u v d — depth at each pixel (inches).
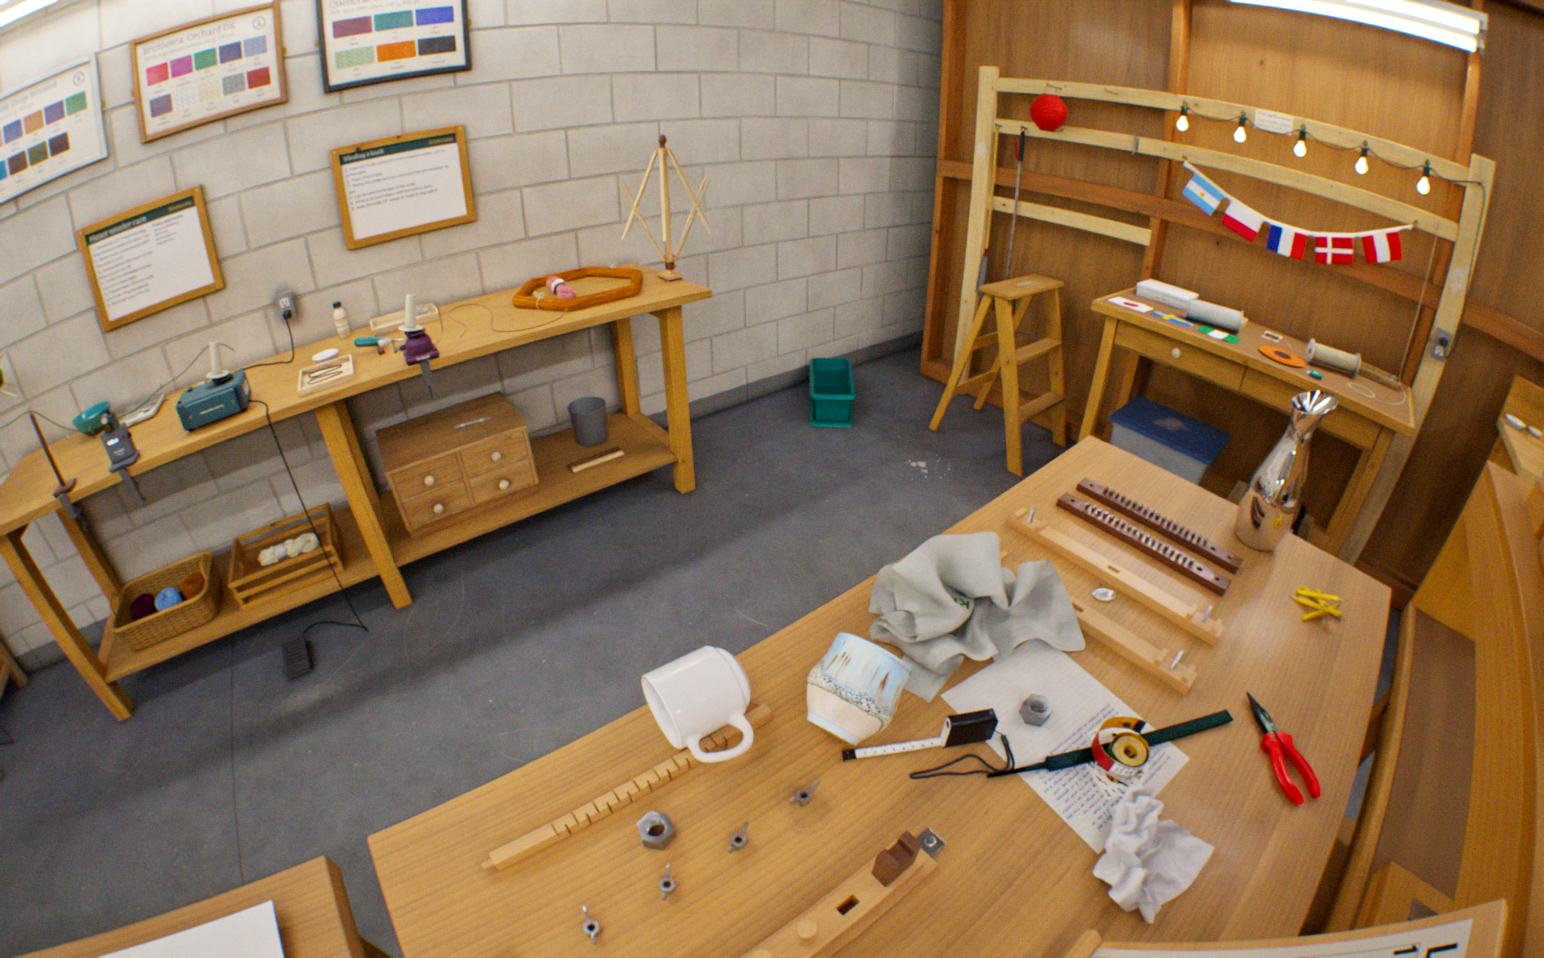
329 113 60.38
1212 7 64.71
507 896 16.81
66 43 32.09
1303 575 28.85
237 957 11.92
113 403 54.32
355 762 53.21
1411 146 49.26
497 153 77.18
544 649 69.49
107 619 60.36
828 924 15.75
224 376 52.00
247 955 12.13
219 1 43.95
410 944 14.66
